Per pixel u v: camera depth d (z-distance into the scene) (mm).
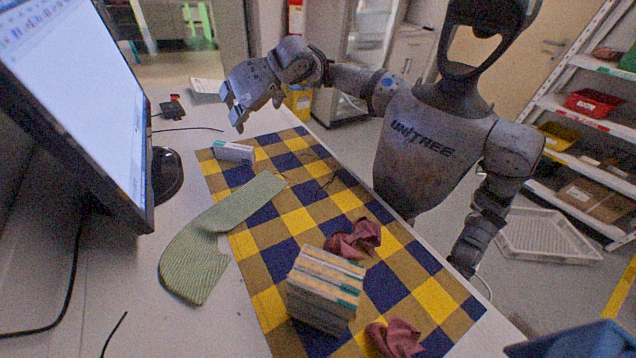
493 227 517
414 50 2498
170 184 509
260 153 639
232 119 443
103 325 322
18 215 335
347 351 324
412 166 487
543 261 1529
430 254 452
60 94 254
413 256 445
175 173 536
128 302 345
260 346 321
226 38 2532
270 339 327
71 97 273
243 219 466
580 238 1603
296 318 345
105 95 370
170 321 333
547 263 1521
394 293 390
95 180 269
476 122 402
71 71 295
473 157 417
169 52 3913
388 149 520
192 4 5361
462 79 378
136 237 423
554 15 1813
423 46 2533
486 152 415
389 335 314
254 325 339
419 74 2798
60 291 348
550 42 1829
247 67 402
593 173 1580
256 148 654
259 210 493
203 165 582
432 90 444
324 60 510
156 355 304
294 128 752
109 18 1564
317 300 271
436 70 2673
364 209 522
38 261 331
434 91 441
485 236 521
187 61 3674
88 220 544
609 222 1636
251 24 1990
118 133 365
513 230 1696
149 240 421
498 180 448
